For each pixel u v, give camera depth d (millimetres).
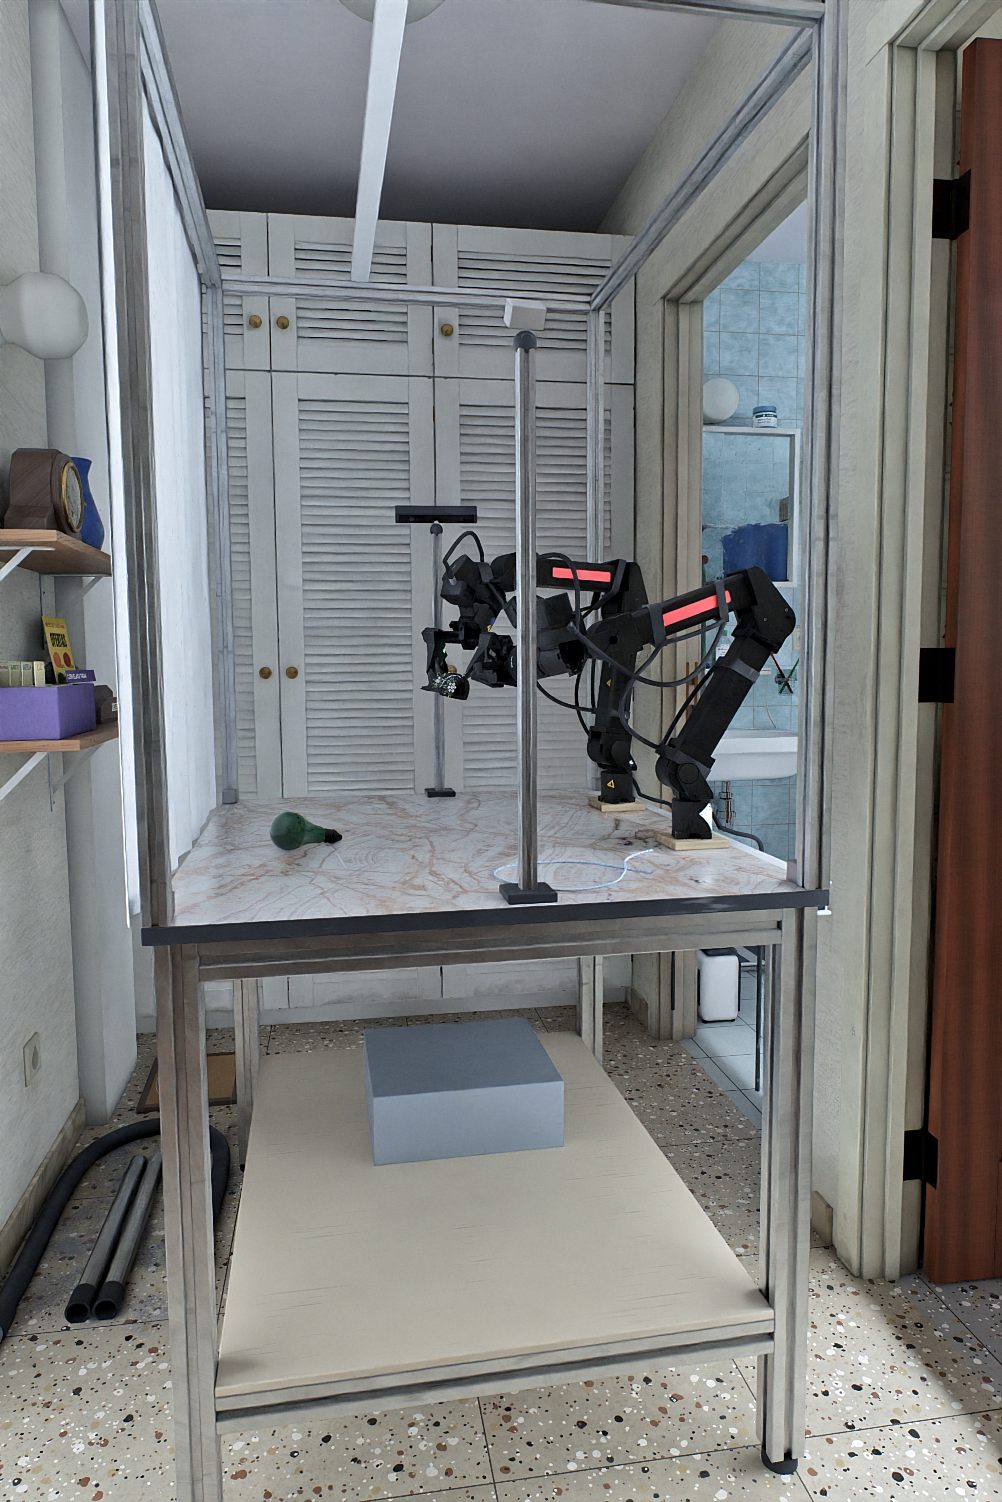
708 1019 2820
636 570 1781
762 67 1937
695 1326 1219
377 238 2641
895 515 1546
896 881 1595
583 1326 1212
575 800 1956
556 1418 1361
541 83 2353
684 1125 2216
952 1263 1634
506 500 2773
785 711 3591
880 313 1522
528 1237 1400
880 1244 1658
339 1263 1343
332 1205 1487
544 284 2735
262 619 2681
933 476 1550
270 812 1834
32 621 1965
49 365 2082
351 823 1702
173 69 2282
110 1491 1245
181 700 1441
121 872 2443
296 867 1343
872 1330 1533
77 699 1631
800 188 1911
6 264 1851
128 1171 1971
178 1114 1088
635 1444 1315
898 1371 1444
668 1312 1236
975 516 1521
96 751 2221
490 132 2571
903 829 1584
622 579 1789
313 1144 1676
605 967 2929
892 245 1506
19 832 1857
